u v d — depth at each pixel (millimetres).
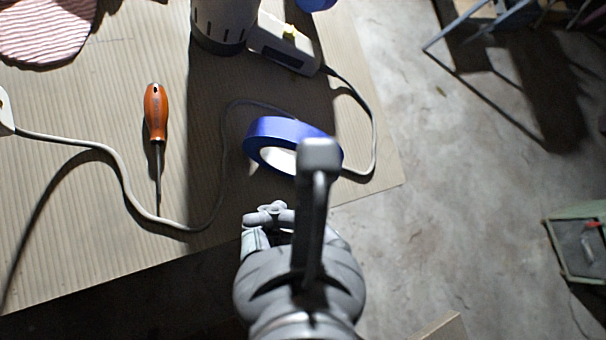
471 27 1969
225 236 356
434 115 1712
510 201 1828
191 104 373
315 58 414
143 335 933
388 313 1308
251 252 140
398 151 1538
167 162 347
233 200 369
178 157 353
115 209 316
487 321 1538
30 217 286
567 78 2493
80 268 293
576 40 2729
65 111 316
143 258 317
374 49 1627
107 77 340
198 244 342
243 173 382
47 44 319
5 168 286
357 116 479
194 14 348
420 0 1892
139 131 342
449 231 1564
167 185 342
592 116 2532
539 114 2187
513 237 1767
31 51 311
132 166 331
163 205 336
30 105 305
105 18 353
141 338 929
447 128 1734
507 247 1725
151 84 338
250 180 383
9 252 275
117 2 363
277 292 103
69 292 286
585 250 1686
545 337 1694
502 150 1907
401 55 1707
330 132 451
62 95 319
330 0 422
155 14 379
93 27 346
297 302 92
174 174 347
